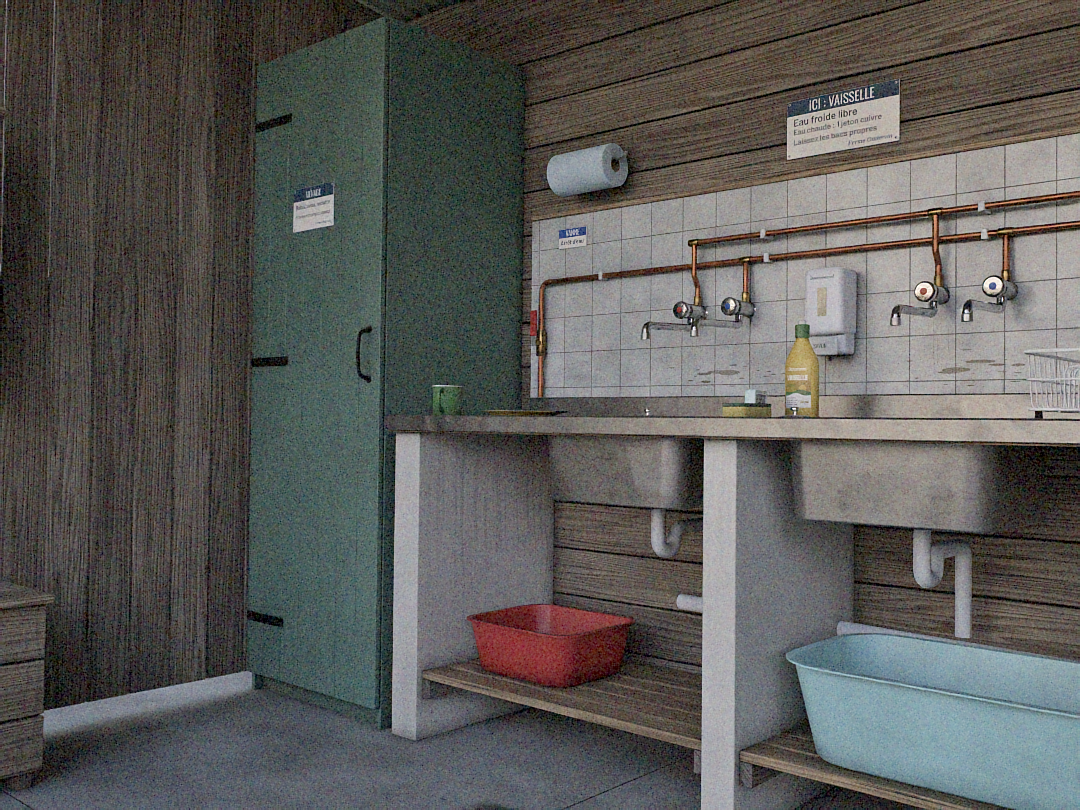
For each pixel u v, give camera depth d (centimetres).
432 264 301.4
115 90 298.0
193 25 316.4
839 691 200.1
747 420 206.7
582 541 312.0
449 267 306.5
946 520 188.2
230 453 325.2
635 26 303.1
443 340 304.5
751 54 276.9
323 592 301.2
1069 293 222.3
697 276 285.5
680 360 288.6
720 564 214.8
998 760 181.4
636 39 302.7
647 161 299.1
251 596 326.0
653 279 295.4
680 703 248.2
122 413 299.0
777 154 271.1
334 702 304.8
